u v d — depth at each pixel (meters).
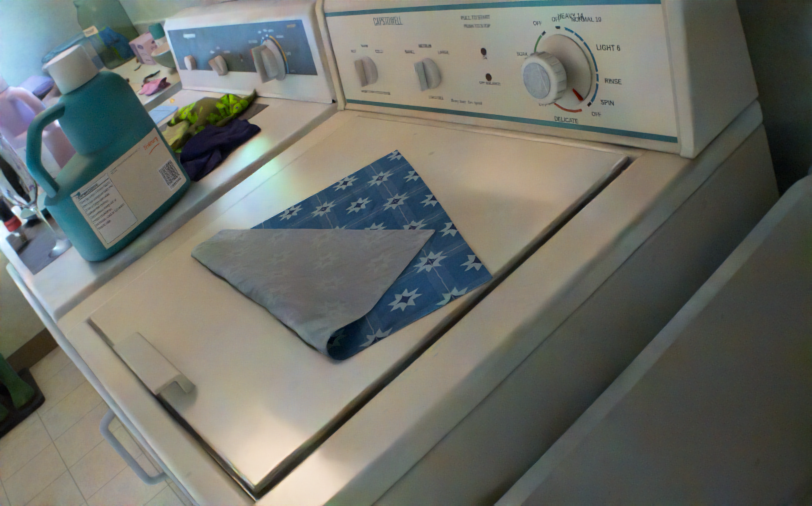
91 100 1.172
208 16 1.643
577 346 0.737
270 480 0.668
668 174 0.782
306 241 0.973
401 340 0.740
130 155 1.217
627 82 0.819
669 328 0.716
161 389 0.801
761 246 0.754
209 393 0.802
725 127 0.799
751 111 0.821
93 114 1.175
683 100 0.766
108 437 1.376
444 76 1.065
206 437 0.745
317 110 1.364
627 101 0.830
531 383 0.712
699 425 0.746
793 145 1.000
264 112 1.483
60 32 3.073
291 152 1.255
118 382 0.906
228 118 1.506
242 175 1.286
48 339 3.311
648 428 0.703
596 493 0.679
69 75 1.167
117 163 1.202
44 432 2.808
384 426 0.663
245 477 0.676
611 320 0.757
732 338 0.751
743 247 0.759
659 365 0.696
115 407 1.345
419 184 0.972
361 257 0.887
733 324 0.748
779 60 0.934
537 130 0.960
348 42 1.221
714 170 0.803
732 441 0.783
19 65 3.010
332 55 1.272
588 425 0.667
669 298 0.803
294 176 1.160
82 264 1.260
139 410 0.839
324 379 0.741
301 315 0.807
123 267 1.205
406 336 0.742
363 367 0.732
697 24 0.741
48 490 2.500
